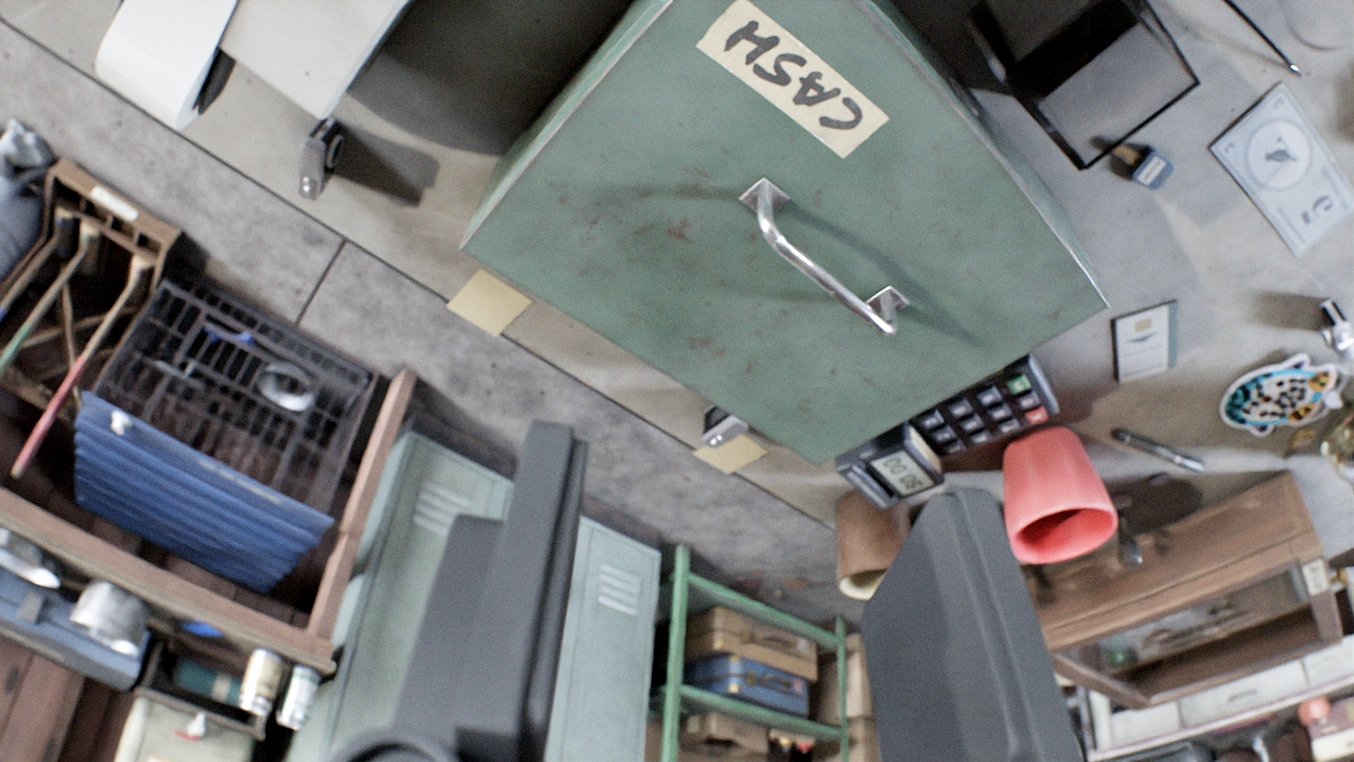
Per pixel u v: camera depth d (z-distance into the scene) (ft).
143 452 3.980
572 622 6.431
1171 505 2.382
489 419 6.354
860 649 9.882
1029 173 1.255
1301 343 1.671
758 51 0.940
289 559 5.028
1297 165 1.245
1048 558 2.062
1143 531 2.542
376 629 5.079
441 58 1.261
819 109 1.005
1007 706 0.209
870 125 1.019
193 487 4.252
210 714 4.396
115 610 3.392
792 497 2.422
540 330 1.851
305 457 6.901
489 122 1.374
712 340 1.409
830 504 2.447
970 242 1.175
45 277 5.081
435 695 0.200
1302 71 1.082
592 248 1.243
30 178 4.005
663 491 7.123
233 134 1.385
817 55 0.939
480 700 0.177
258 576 5.432
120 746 4.079
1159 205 1.395
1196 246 1.467
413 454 6.015
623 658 6.638
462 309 1.801
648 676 6.752
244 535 4.786
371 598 5.165
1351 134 1.159
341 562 4.720
